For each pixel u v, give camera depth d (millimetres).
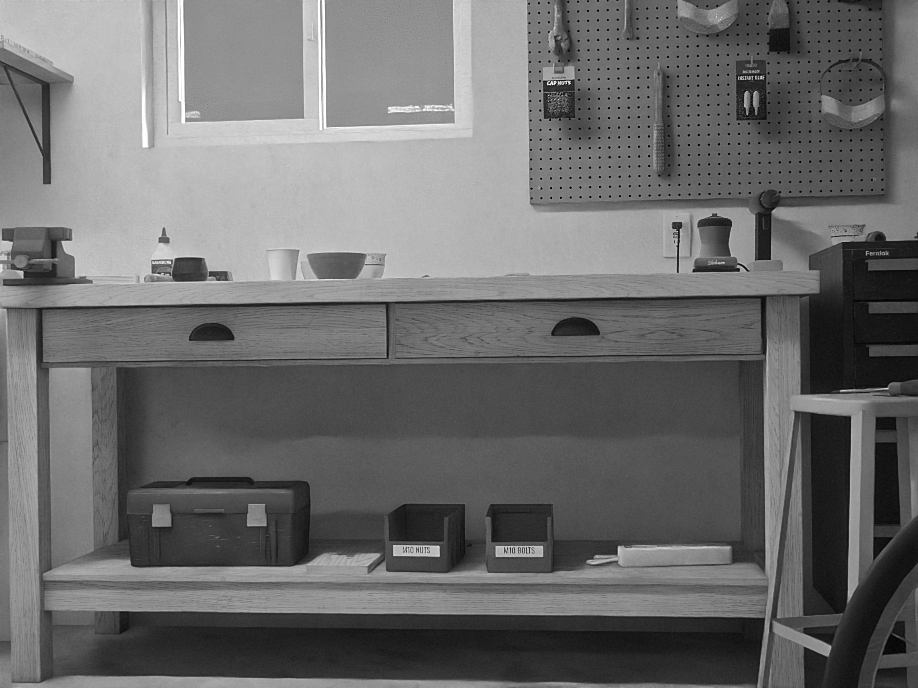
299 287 2821
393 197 3449
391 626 3454
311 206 3473
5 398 3292
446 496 3436
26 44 3558
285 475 3484
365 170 3457
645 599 2810
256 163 3489
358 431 3461
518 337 2826
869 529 2214
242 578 2899
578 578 2818
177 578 2915
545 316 2820
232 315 2895
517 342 2826
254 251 3491
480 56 3423
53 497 3554
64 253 2937
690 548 2940
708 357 2796
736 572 2850
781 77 3315
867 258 2852
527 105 3410
